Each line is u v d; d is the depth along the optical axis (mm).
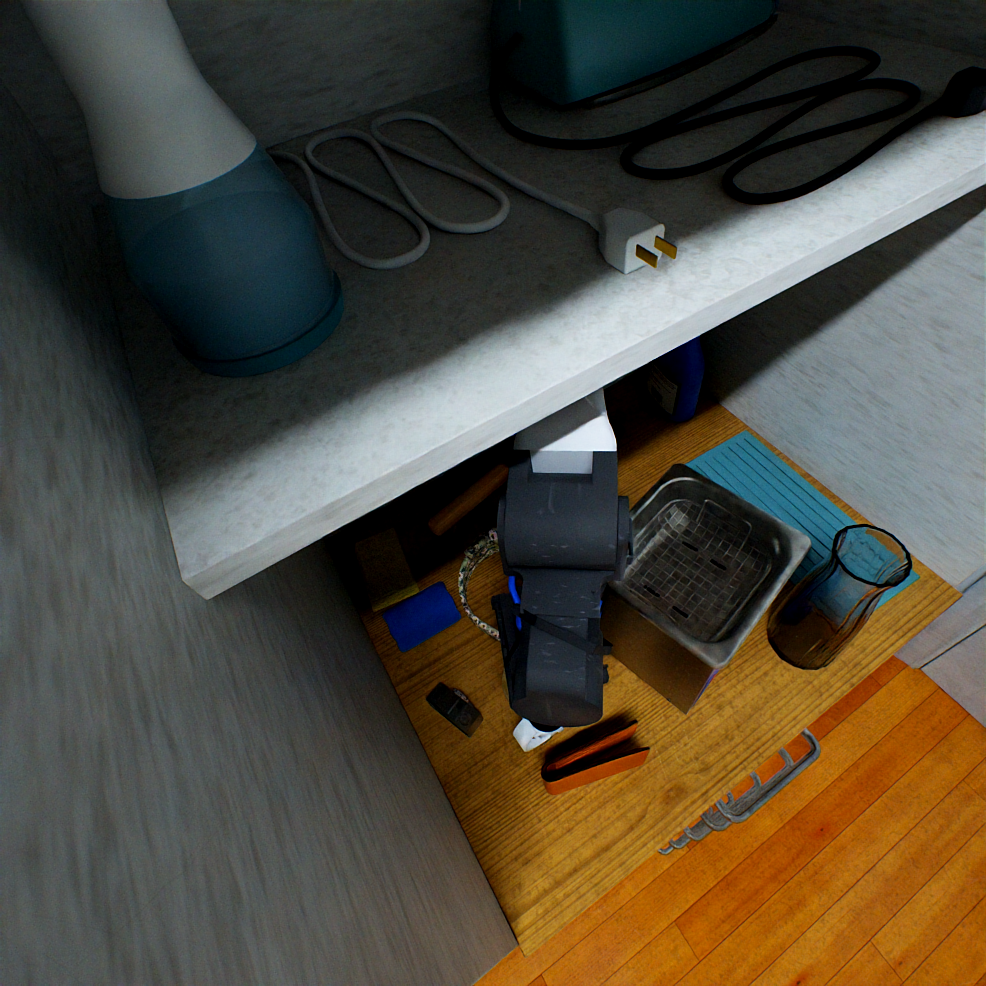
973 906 1173
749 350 792
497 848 567
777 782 627
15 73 353
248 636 247
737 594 576
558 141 391
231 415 258
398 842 304
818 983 1127
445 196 369
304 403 258
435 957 256
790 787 1340
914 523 689
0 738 92
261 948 131
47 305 221
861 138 361
